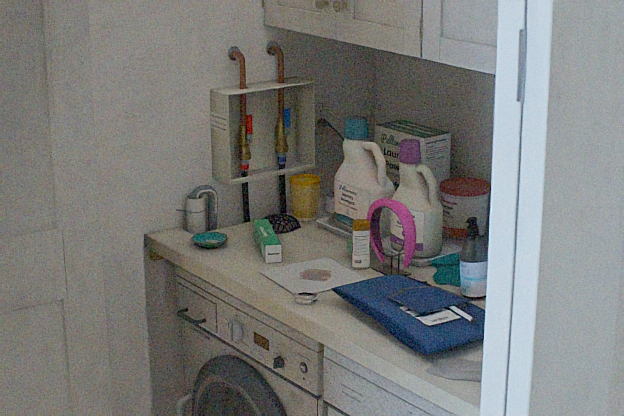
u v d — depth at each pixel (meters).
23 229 2.675
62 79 2.621
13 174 2.626
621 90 0.963
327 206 3.164
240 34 3.031
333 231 2.993
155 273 3.057
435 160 3.042
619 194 0.995
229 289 2.706
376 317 2.405
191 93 2.986
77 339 2.816
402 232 2.827
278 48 3.073
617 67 0.953
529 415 1.006
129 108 2.813
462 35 2.491
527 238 0.966
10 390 2.762
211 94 3.011
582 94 0.938
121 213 2.873
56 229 2.714
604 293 1.018
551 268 0.971
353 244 2.736
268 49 3.088
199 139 3.036
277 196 3.238
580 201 0.969
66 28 2.593
